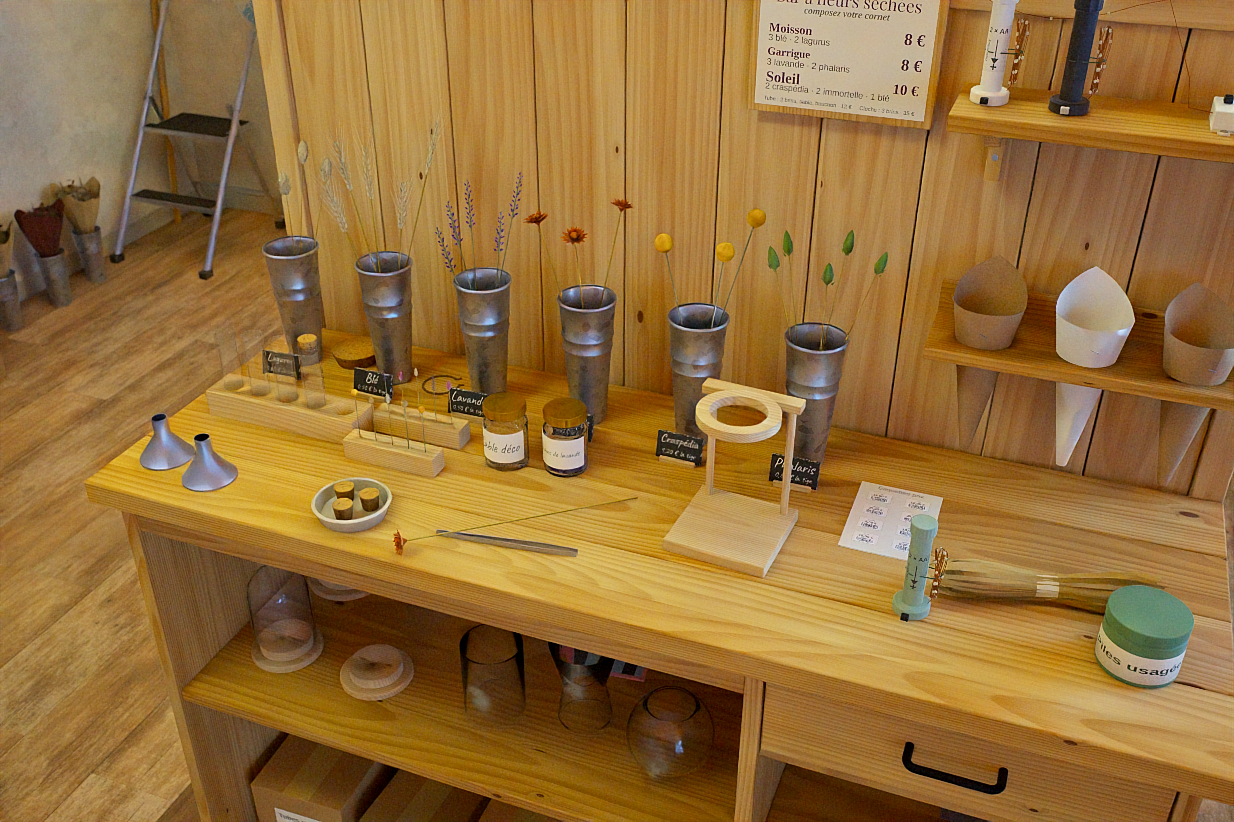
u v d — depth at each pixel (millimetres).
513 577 1421
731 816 1607
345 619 1946
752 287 1667
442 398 1778
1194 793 1182
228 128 4391
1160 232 1433
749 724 1401
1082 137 1273
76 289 4247
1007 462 1631
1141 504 1547
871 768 1367
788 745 1397
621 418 1729
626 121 1616
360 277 1720
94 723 2471
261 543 1519
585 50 1588
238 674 1837
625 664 1852
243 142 4415
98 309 4111
